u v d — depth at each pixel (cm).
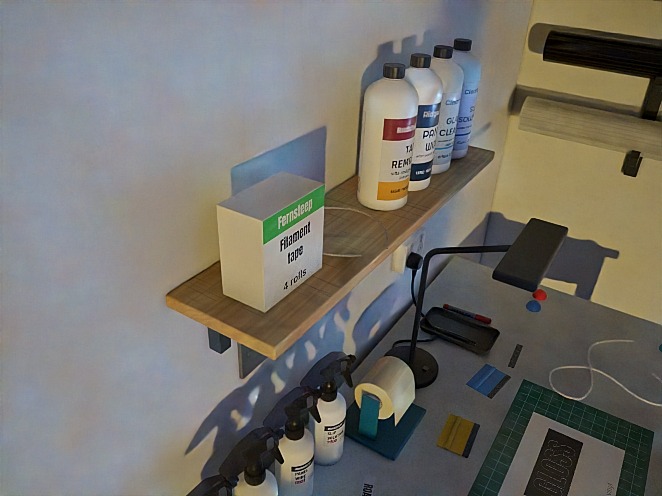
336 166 99.1
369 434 114.5
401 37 105.1
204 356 82.6
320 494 104.7
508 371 136.1
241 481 88.6
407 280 154.5
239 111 72.1
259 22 70.0
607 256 199.0
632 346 145.9
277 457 89.2
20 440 58.2
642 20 162.8
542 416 123.2
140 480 78.5
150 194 63.5
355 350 136.6
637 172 179.4
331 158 96.7
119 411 70.3
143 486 79.5
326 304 70.9
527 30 181.8
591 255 202.2
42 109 49.1
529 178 202.9
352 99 96.5
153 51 57.5
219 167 72.3
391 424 118.7
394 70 83.9
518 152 201.0
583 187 193.5
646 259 191.8
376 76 101.4
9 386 55.0
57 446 63.0
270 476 89.9
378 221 90.0
